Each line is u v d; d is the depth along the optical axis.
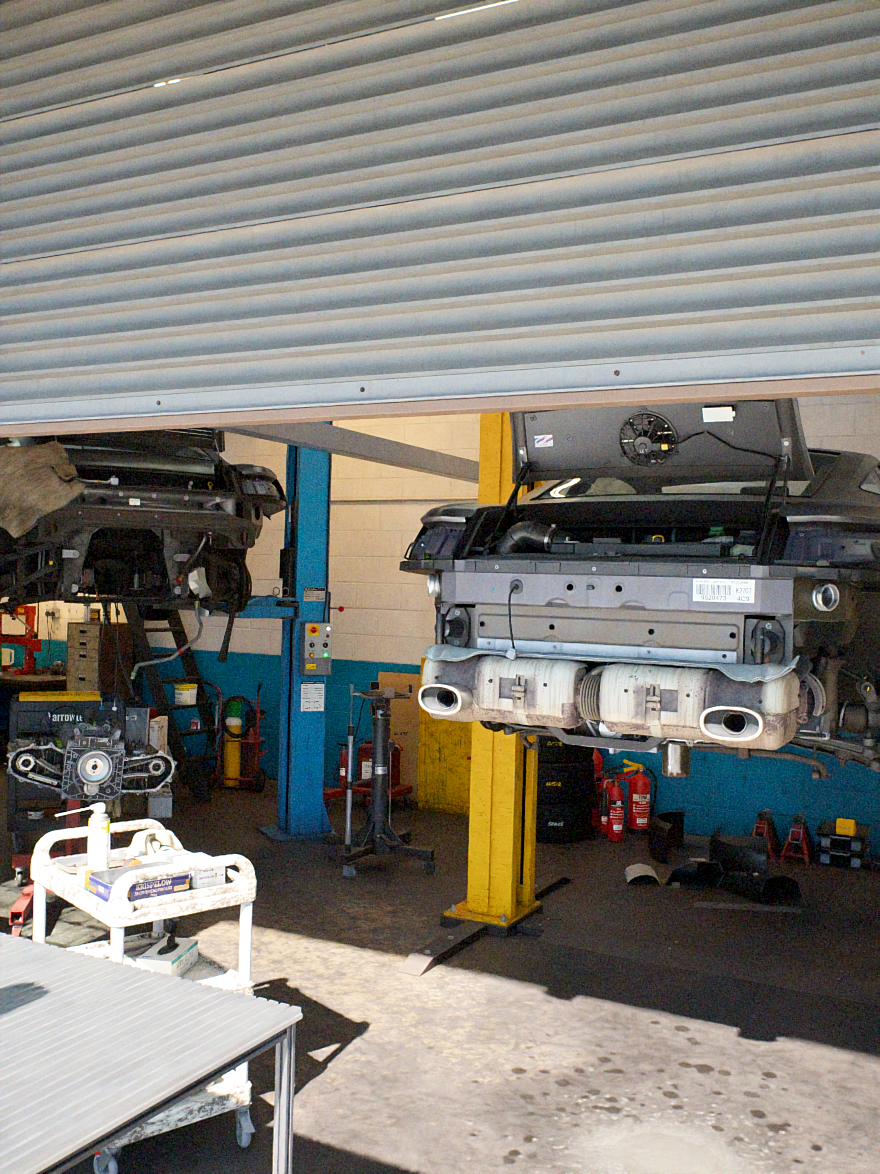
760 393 2.142
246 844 7.542
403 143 2.558
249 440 10.105
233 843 7.560
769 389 2.133
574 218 2.353
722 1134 3.722
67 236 3.052
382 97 2.559
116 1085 2.015
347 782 6.733
